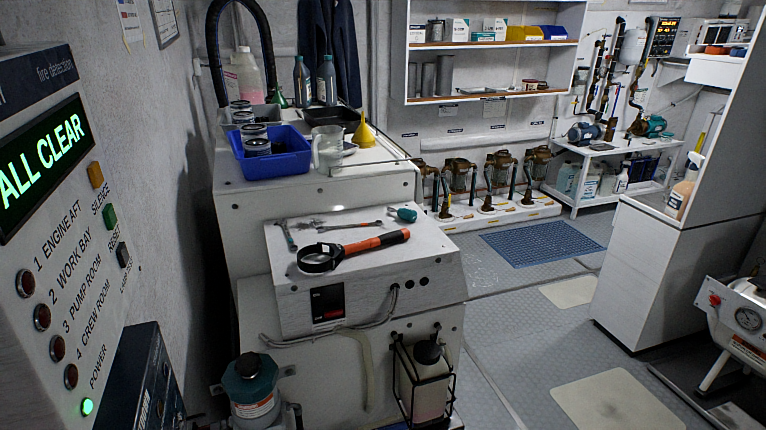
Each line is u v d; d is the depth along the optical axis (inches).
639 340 78.10
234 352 80.08
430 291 42.26
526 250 114.86
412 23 105.20
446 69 106.67
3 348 9.71
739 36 129.49
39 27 18.33
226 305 79.70
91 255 14.69
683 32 129.95
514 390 73.42
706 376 70.49
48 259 11.70
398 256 39.99
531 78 123.87
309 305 37.95
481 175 133.68
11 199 10.30
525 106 127.56
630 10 124.79
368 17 101.09
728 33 128.87
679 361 78.85
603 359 79.98
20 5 16.92
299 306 37.63
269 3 92.87
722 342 66.40
